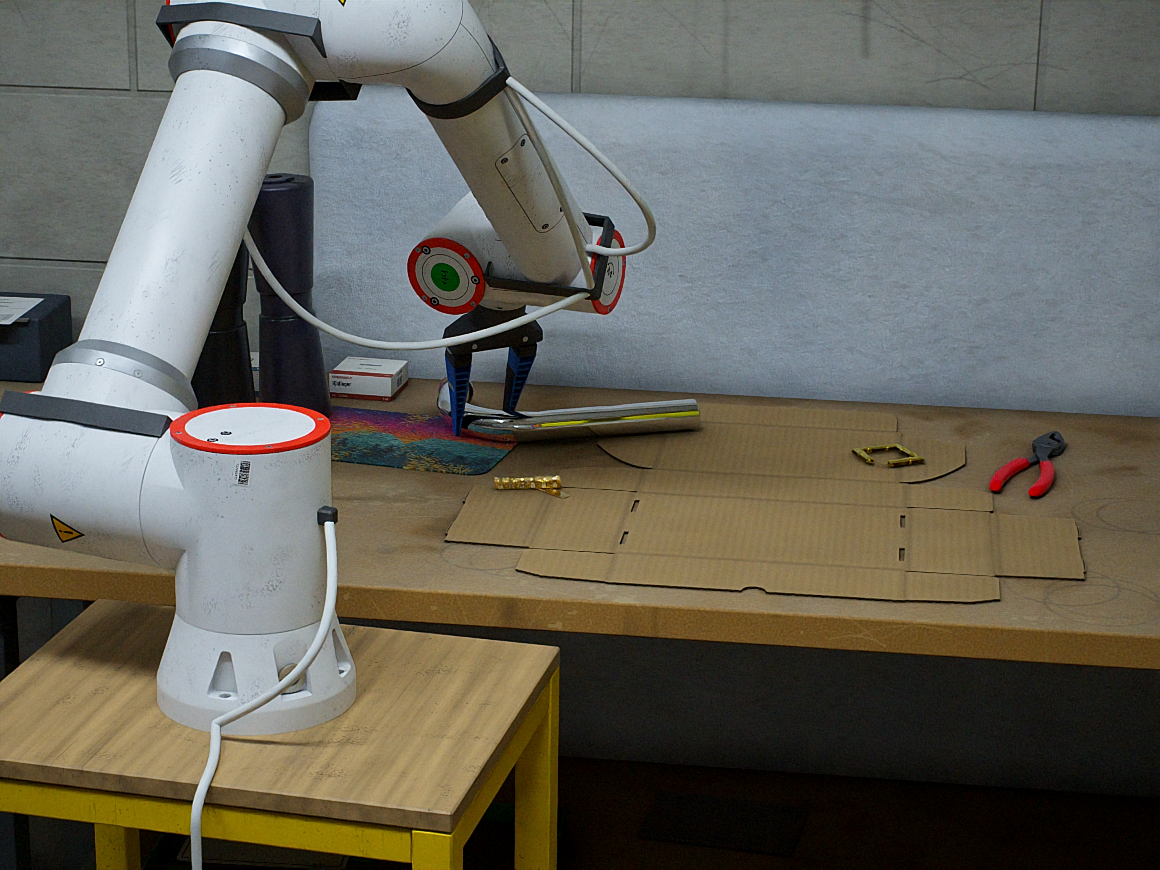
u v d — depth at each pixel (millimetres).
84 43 2778
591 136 2686
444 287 2314
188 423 1809
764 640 2131
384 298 2768
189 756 1764
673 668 2854
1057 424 2660
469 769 1751
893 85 2672
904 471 2488
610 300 2298
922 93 2670
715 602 2142
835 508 2375
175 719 1820
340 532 2297
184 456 1772
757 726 2861
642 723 2880
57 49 2784
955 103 2669
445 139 2068
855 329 2707
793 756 2867
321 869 2545
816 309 2706
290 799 1710
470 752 1778
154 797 1739
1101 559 2260
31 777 1754
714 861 2656
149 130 2798
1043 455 2524
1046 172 2629
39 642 3007
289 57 1960
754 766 2877
